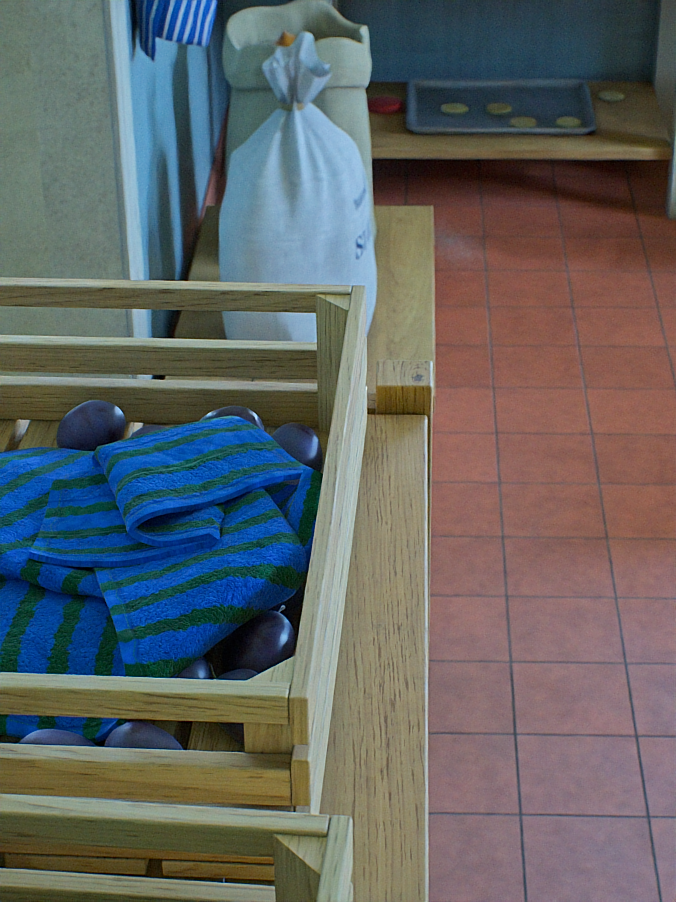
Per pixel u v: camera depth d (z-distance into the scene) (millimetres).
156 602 994
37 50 2534
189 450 1114
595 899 2170
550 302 3467
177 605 989
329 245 2913
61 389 1256
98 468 1121
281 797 884
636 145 3733
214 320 3156
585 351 3303
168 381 1257
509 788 2334
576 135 3782
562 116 3863
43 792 893
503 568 2740
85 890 811
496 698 2485
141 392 1253
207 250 3390
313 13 3284
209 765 879
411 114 3861
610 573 2726
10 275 2701
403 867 920
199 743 984
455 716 2454
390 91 4007
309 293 1208
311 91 2874
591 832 2265
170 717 865
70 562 1038
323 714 958
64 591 1032
